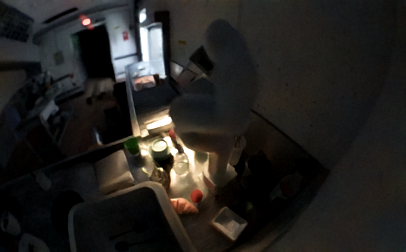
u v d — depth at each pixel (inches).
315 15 9.49
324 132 14.21
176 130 11.92
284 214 13.23
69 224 9.13
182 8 34.86
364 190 2.92
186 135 13.84
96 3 78.30
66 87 118.39
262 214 19.12
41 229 8.85
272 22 15.23
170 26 47.64
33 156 53.95
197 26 31.96
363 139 6.97
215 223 16.88
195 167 26.79
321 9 8.36
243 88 7.93
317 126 15.04
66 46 92.12
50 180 18.02
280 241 7.72
